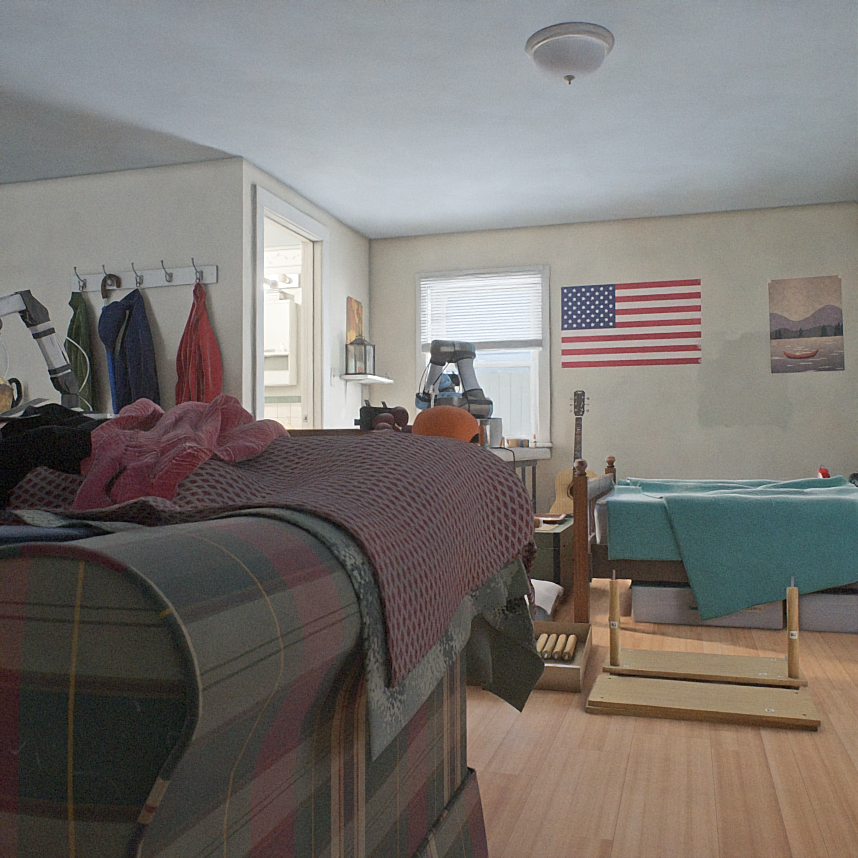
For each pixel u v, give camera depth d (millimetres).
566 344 5704
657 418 5524
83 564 567
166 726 544
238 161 4393
